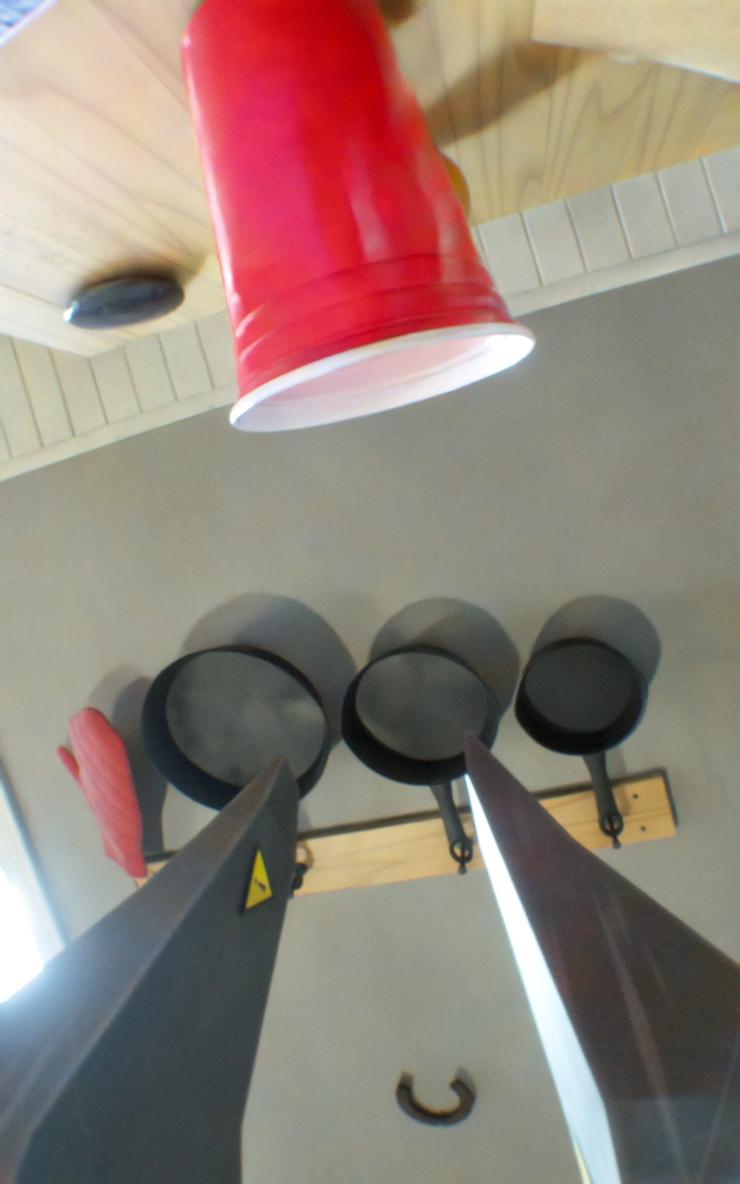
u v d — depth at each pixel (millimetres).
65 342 424
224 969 95
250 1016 100
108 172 257
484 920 1004
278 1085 1109
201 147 198
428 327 175
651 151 362
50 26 179
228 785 1013
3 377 1028
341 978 1059
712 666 902
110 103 218
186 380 977
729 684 901
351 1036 1071
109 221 294
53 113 215
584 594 920
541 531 919
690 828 934
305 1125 1111
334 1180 1117
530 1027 1015
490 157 327
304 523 974
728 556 881
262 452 971
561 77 270
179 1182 78
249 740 989
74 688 1074
